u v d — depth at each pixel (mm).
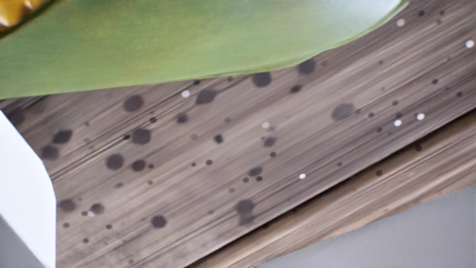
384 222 78
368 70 256
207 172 264
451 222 75
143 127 253
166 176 263
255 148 263
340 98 259
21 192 127
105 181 260
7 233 107
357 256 77
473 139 275
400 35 252
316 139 265
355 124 265
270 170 268
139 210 267
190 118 254
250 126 259
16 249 104
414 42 254
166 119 253
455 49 257
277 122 260
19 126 246
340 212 281
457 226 75
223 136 259
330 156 269
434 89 263
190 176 264
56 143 248
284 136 263
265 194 272
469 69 262
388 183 278
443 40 255
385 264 75
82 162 255
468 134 274
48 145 250
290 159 267
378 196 280
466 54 259
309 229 282
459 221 75
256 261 286
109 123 250
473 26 254
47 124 247
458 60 259
